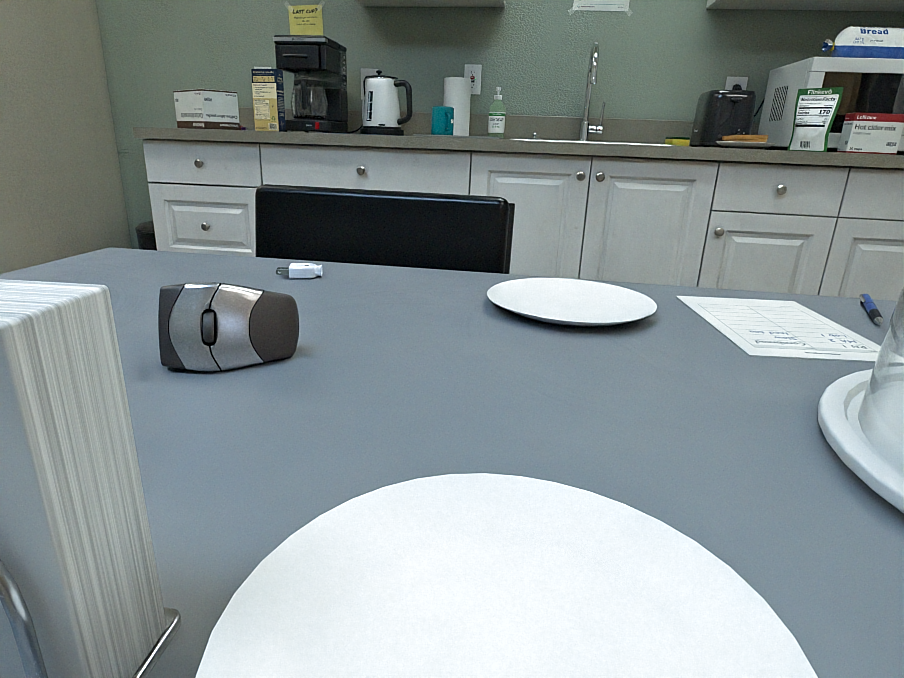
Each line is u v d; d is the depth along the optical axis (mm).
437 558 221
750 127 1981
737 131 1978
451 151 1937
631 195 1895
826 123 1778
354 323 545
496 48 2364
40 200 2356
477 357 471
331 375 425
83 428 152
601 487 299
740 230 1877
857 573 244
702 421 375
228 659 165
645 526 229
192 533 254
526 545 230
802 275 1895
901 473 301
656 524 229
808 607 224
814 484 308
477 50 2378
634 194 1892
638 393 414
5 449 136
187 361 414
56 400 141
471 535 235
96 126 2619
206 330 408
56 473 143
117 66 2629
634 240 1940
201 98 2110
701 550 214
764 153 1771
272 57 2512
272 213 907
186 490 284
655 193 1881
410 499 243
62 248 2488
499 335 526
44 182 2368
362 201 874
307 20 2439
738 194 1843
